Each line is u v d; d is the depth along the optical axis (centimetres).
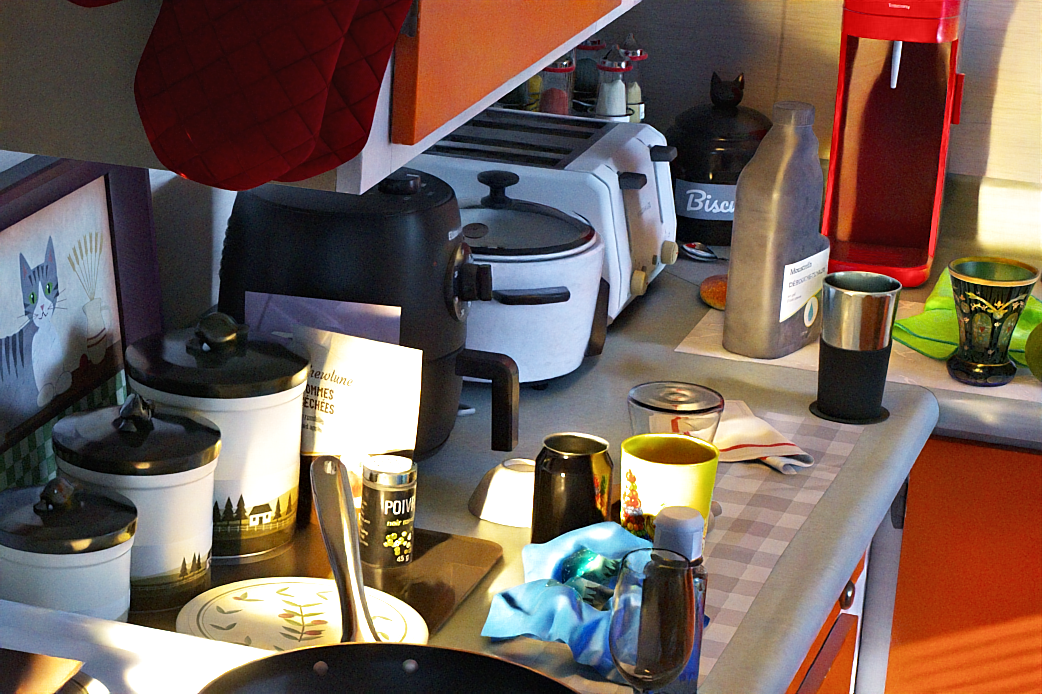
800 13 349.0
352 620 204.9
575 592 232.7
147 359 249.1
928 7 319.8
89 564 225.9
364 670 202.6
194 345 249.7
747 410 290.3
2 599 225.0
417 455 271.6
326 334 253.4
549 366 292.5
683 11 355.0
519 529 260.0
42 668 207.3
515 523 260.1
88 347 258.7
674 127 349.0
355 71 197.1
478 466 275.2
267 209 265.4
